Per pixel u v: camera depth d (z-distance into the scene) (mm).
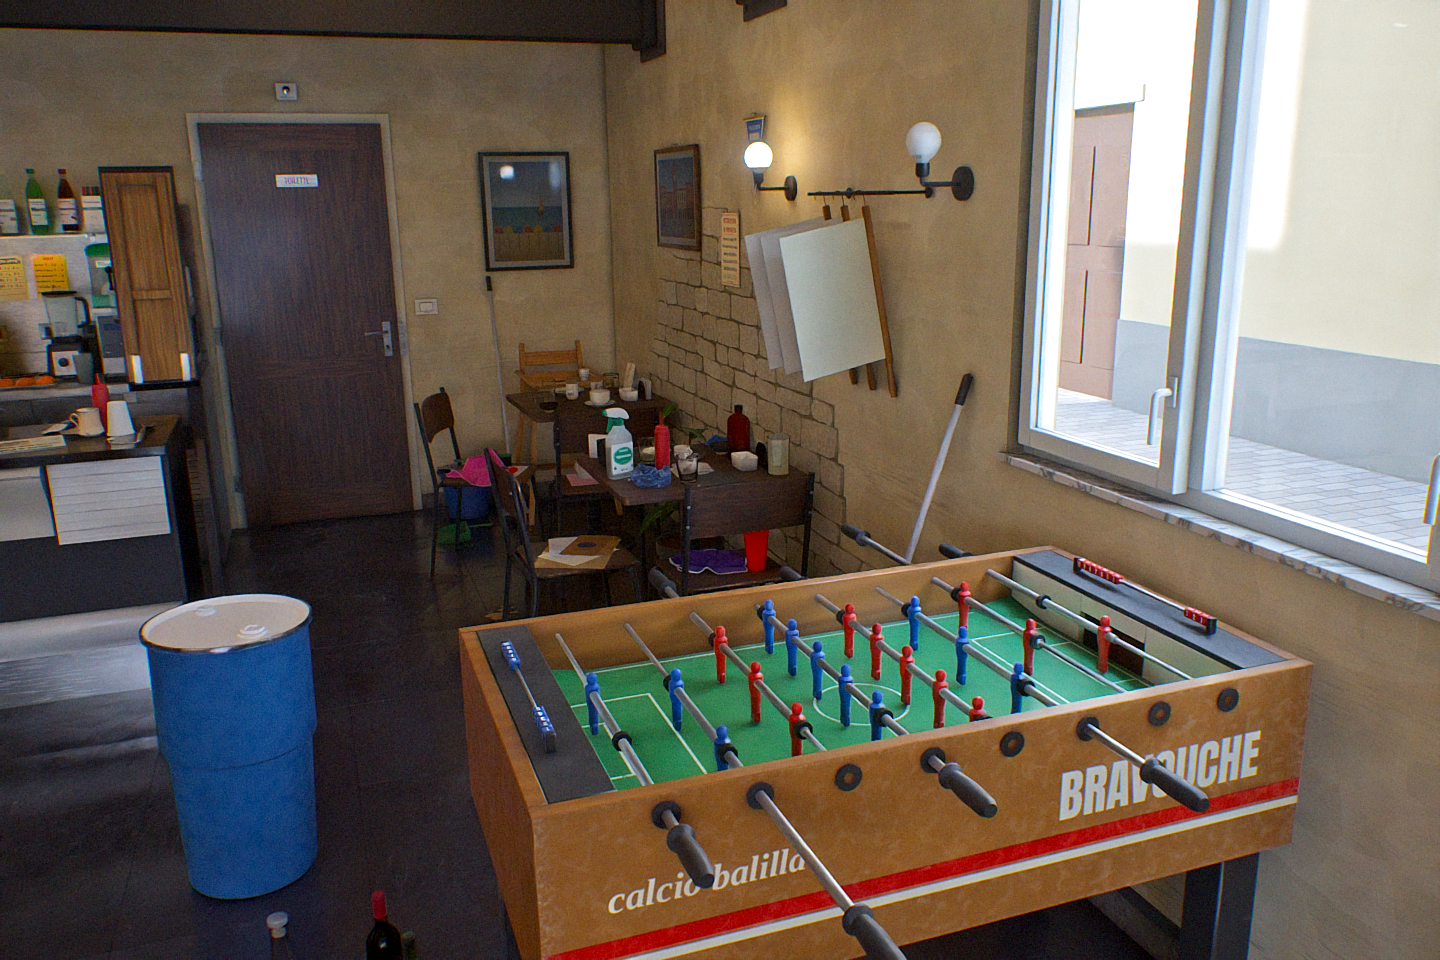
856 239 3332
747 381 4679
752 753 1971
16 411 5137
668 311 5602
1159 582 2476
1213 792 1994
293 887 2939
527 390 6558
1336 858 2101
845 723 2048
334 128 5843
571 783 1643
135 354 5145
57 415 5197
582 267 6501
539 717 1784
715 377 5044
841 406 3884
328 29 4857
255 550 5790
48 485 3815
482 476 5240
